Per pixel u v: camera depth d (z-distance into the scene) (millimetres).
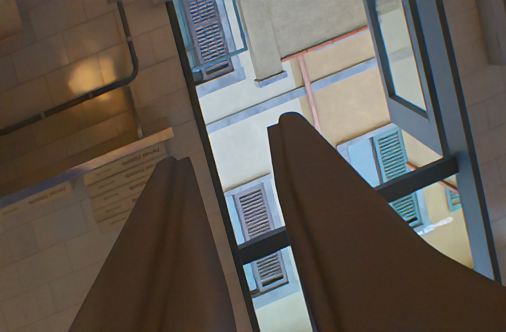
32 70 3028
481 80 3303
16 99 3031
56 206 3101
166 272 51
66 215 3111
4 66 3010
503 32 3134
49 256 3119
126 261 53
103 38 3055
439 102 3510
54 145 3073
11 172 3060
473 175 3342
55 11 3016
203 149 3163
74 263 3137
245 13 9835
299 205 52
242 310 3261
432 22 3328
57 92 3052
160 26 3083
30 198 2771
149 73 3097
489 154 3346
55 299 3142
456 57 3275
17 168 3062
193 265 58
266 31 9899
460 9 3254
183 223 58
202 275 60
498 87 3318
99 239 3141
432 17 3313
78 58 3050
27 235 3097
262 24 9882
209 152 3163
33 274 3118
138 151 2808
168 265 52
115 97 3088
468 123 3312
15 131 3044
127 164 2812
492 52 3231
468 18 3264
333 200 50
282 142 63
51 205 3098
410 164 10523
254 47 9900
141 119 3113
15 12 2694
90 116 3082
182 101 3128
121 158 2802
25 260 3107
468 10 3260
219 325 62
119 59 3073
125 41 3070
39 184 2766
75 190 3105
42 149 3068
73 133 3080
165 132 2812
